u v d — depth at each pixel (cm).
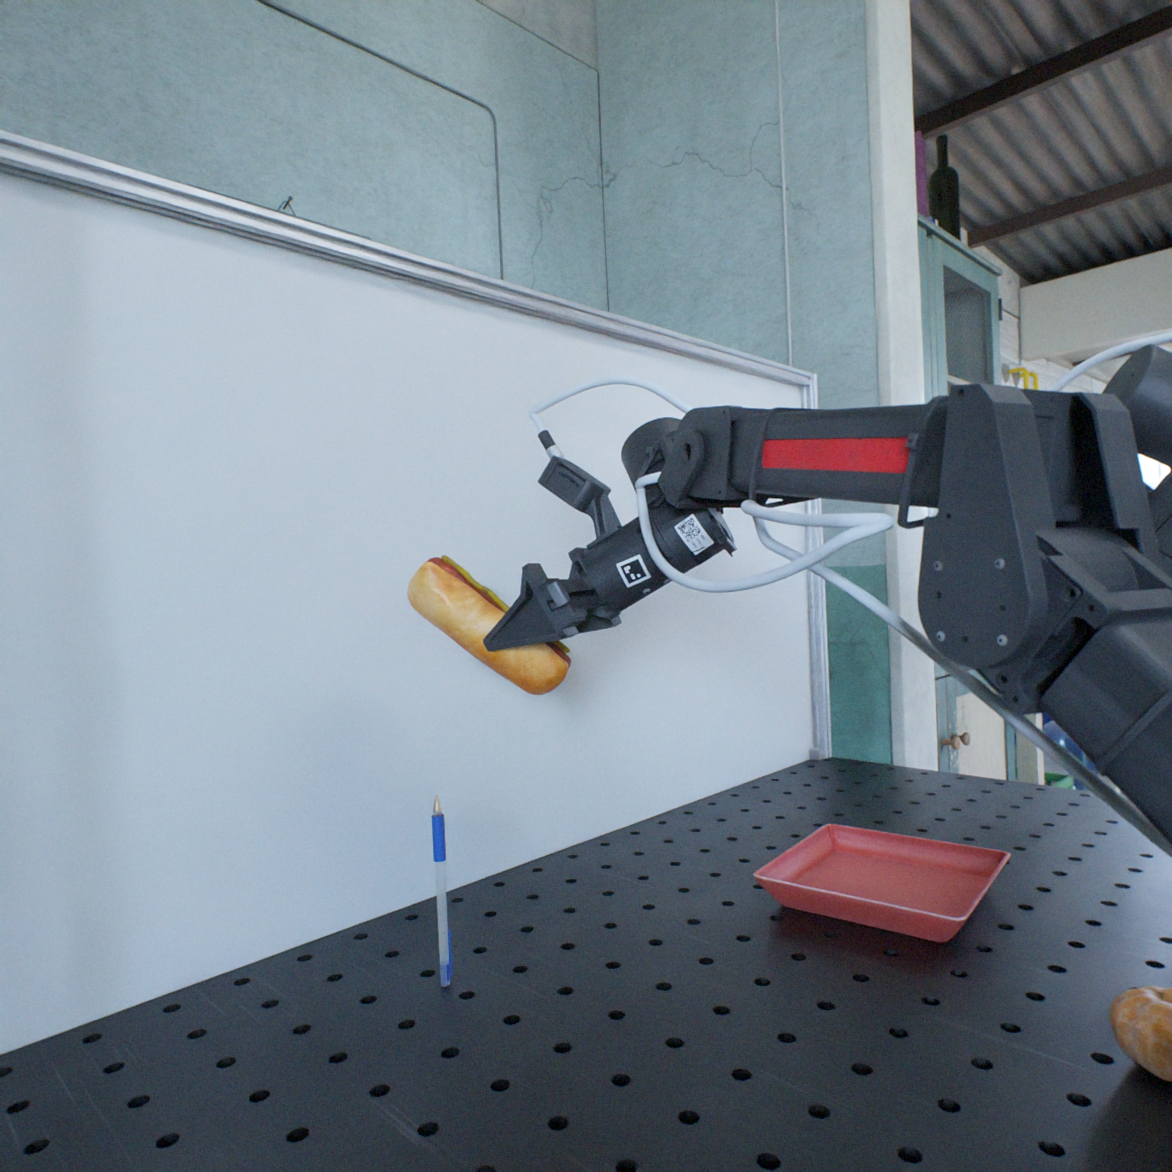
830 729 130.8
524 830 87.2
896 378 133.4
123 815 59.8
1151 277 331.8
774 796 109.2
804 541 130.1
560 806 91.0
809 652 130.5
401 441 77.3
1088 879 76.1
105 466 59.4
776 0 144.2
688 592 108.4
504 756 85.5
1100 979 57.9
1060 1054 49.3
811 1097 46.2
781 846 89.0
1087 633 31.9
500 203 157.3
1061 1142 41.8
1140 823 32.6
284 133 126.9
